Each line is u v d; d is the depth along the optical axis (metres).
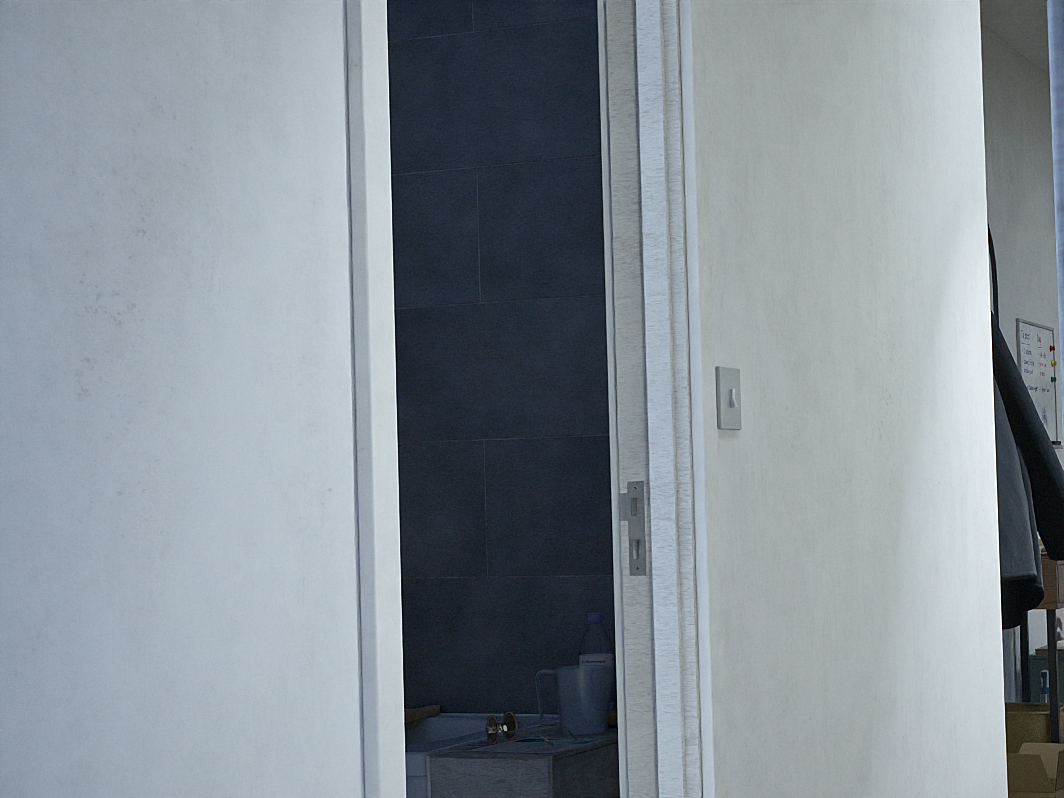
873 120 3.962
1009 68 8.178
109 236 1.854
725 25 3.268
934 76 4.369
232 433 2.012
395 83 5.168
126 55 1.887
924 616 4.133
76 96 1.821
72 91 1.816
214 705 1.967
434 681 5.087
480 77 5.082
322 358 2.164
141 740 1.865
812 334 3.586
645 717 3.074
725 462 3.190
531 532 5.001
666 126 3.086
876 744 3.816
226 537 1.996
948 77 4.471
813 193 3.623
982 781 4.481
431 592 5.096
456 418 5.083
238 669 2.005
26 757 1.726
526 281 5.023
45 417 1.766
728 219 3.245
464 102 5.097
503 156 5.054
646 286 3.077
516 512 5.017
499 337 5.046
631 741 3.081
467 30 5.099
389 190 2.264
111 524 1.840
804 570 3.498
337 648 2.167
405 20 5.163
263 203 2.077
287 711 2.078
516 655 5.008
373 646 2.202
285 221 2.112
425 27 5.142
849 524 3.727
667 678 3.050
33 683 1.738
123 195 1.875
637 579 3.084
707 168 3.119
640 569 3.082
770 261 3.410
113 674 1.833
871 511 3.848
